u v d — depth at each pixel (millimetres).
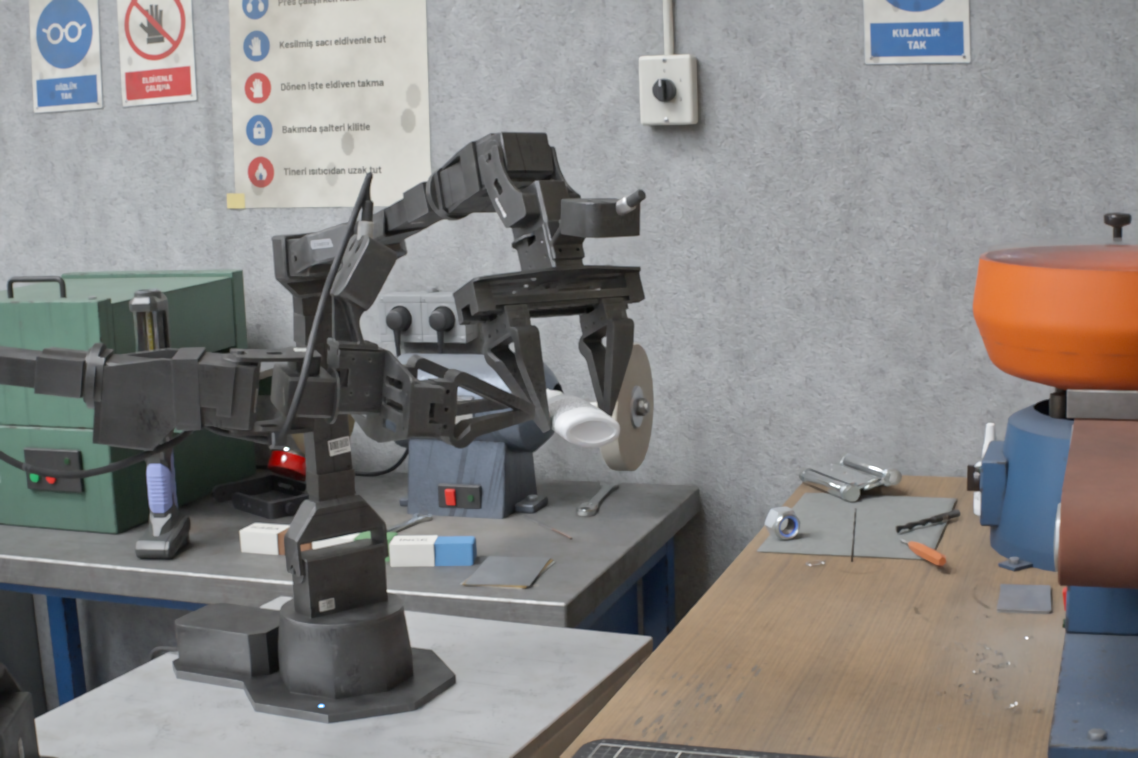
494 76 2436
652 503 2332
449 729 1486
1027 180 2203
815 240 2318
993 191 2221
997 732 1348
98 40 2654
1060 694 1388
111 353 1120
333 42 2512
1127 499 1280
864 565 1870
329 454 1568
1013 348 1798
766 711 1429
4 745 1108
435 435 1110
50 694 2935
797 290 2340
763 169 2325
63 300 2209
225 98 2594
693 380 2415
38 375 1088
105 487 2235
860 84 2257
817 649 1588
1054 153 2184
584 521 2244
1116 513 1271
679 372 2420
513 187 1226
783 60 2288
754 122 2318
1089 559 1273
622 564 2076
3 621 2821
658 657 1586
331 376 1146
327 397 1140
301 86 2543
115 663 2868
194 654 1639
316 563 1558
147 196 2675
